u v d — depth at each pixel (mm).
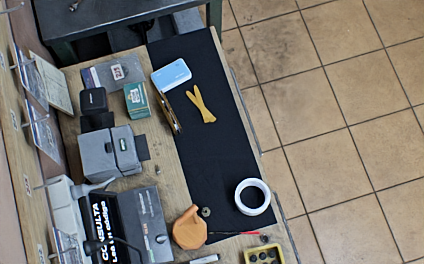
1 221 875
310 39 2666
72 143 1560
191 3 1726
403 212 2386
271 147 2488
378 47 2649
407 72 2604
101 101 1395
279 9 2722
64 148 1575
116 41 2398
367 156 2470
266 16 2710
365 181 2432
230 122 1576
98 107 1392
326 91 2576
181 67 1604
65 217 1220
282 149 2485
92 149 1434
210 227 1478
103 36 2411
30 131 1237
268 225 1479
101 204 1365
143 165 1537
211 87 1612
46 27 1684
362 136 2501
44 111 1451
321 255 2331
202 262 1433
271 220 1483
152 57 1646
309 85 2586
